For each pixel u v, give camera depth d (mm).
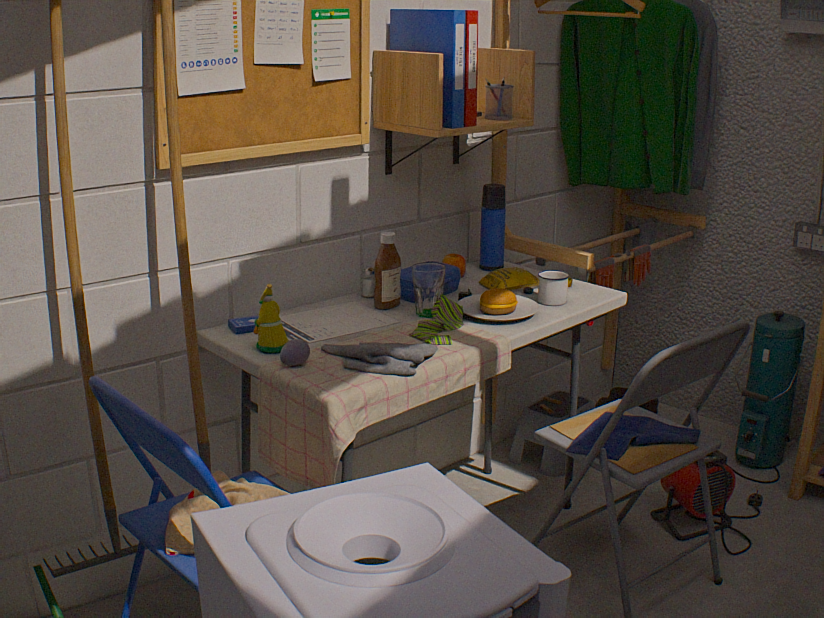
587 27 3045
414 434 2901
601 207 3430
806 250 2965
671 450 2166
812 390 2573
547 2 2950
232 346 2166
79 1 1984
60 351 2048
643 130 3009
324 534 911
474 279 2733
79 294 1901
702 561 2344
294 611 784
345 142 2523
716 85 3032
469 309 2429
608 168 3110
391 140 2659
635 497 2516
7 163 1916
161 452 1716
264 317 2122
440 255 2865
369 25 2528
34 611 2040
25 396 1994
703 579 2252
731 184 3185
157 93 2125
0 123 1894
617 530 2066
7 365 1958
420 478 1055
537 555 878
